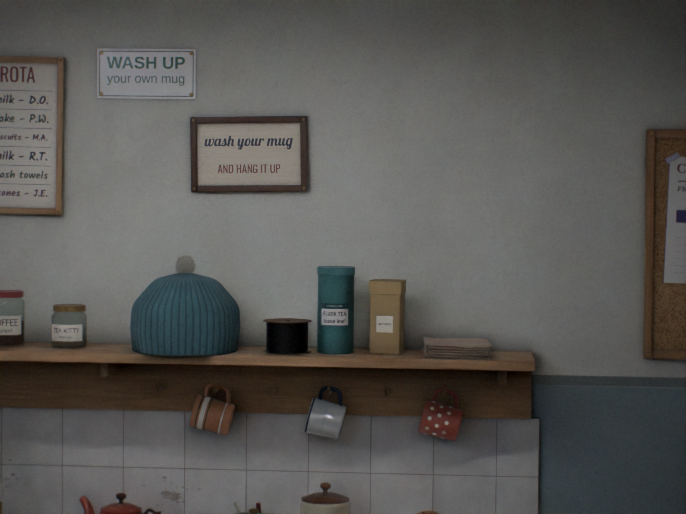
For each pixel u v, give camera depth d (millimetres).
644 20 3999
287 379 4085
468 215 4052
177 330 3856
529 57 4023
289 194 4082
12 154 4120
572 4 4009
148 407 4114
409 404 4066
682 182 4001
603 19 4006
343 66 4057
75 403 4127
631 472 4053
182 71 4082
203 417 4019
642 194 4019
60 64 4093
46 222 4130
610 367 4045
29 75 4108
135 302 3945
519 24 4021
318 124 4068
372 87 4054
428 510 4084
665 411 4040
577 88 4018
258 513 3959
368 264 4076
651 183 4000
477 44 4031
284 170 4073
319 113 4067
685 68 3997
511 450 4062
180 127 4094
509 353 3999
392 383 4067
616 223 4027
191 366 4101
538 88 4025
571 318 4046
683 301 4015
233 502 4119
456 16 4031
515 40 4023
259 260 4095
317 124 4069
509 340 4060
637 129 4012
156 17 4085
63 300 4136
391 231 4068
